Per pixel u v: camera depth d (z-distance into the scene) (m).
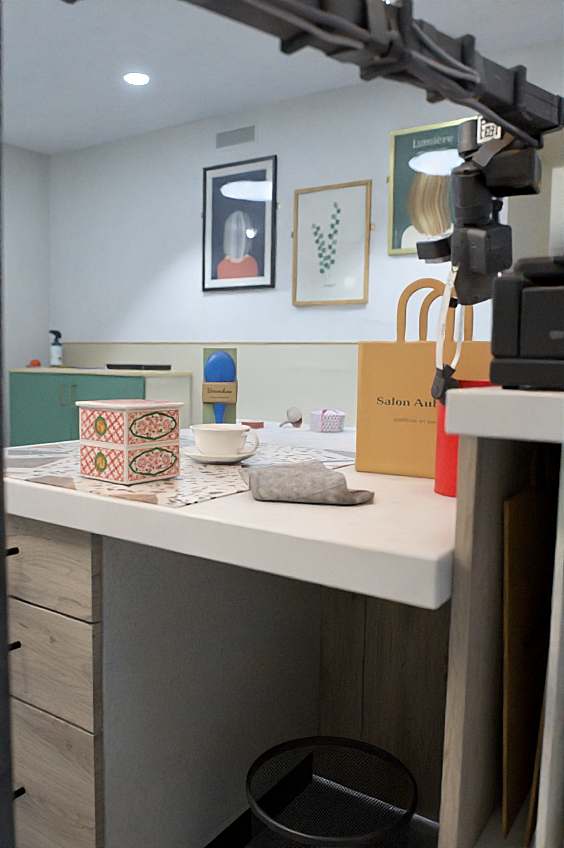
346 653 1.434
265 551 0.732
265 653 1.290
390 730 1.388
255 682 1.268
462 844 0.692
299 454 1.298
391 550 0.651
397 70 0.608
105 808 0.968
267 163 3.633
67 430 4.075
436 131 3.113
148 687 1.025
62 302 4.629
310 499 0.850
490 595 0.712
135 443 0.944
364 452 1.113
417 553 0.640
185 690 1.099
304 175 3.524
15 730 1.044
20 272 4.491
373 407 1.100
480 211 0.790
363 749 1.132
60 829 0.998
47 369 4.136
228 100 3.581
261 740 1.298
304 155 3.516
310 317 3.558
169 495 0.880
